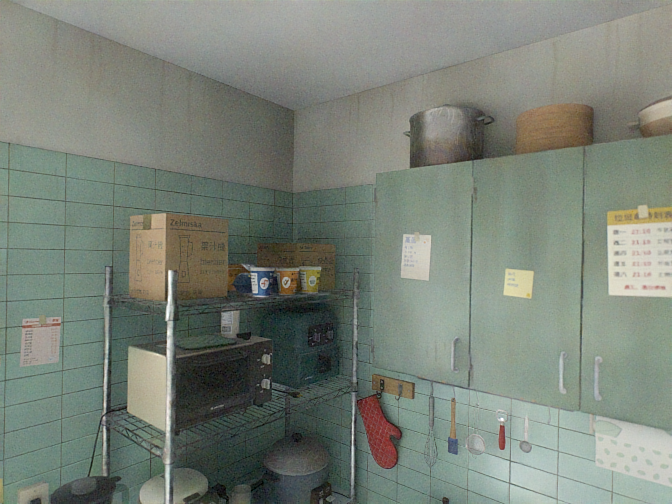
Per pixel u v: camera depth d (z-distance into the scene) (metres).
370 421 1.831
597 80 1.361
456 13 1.315
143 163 1.614
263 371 1.522
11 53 1.296
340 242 2.018
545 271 1.173
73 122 1.429
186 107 1.748
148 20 1.385
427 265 1.398
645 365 1.030
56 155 1.391
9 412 1.304
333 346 1.866
